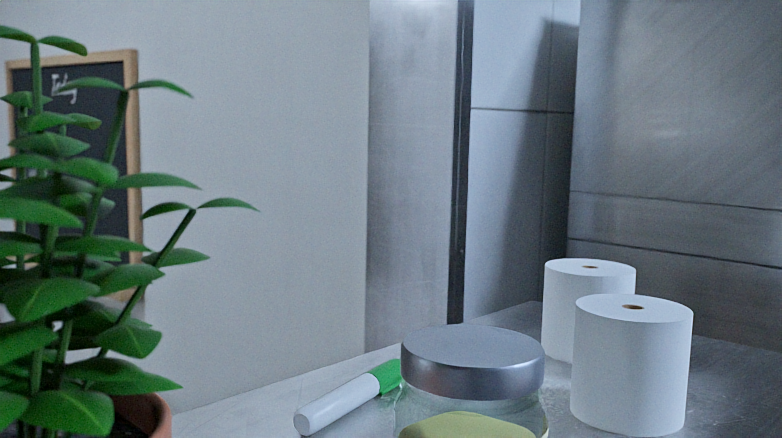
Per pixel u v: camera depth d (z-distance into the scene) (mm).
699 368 629
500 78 988
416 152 964
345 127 1410
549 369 618
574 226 1062
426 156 953
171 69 1810
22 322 224
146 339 248
